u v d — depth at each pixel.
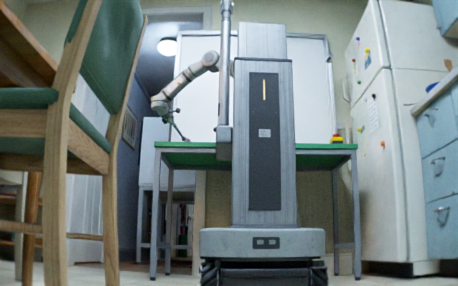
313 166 2.581
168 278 2.146
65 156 0.690
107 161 1.036
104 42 0.877
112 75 0.981
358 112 2.519
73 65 0.716
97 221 3.346
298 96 2.772
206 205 2.605
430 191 1.744
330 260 2.473
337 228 2.459
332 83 2.602
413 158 1.895
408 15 2.157
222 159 1.865
